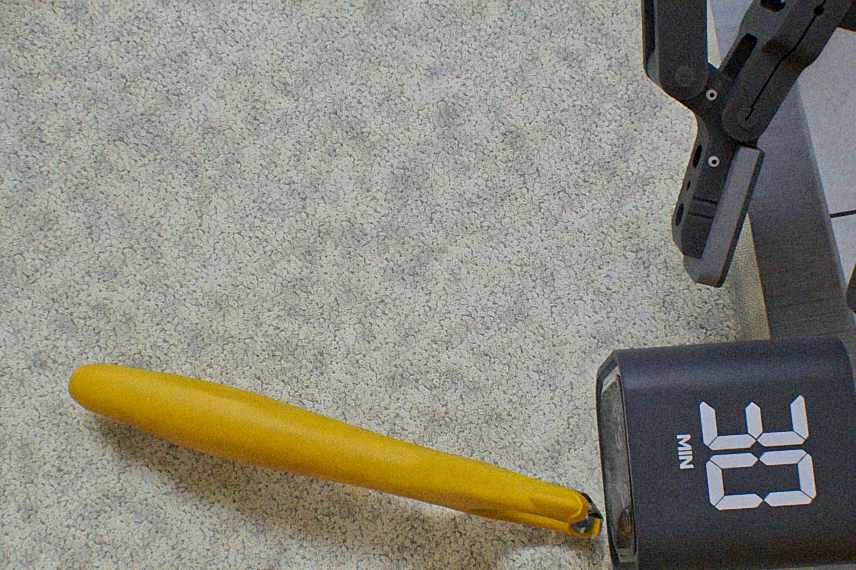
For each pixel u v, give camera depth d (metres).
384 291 0.410
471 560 0.392
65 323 0.407
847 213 1.331
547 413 0.402
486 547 0.393
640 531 0.335
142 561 0.392
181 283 0.410
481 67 0.426
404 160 0.419
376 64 0.426
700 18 0.321
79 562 0.392
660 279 0.411
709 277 0.341
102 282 0.410
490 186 0.417
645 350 0.353
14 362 0.405
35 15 0.429
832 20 0.317
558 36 0.428
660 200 0.417
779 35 0.318
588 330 0.408
